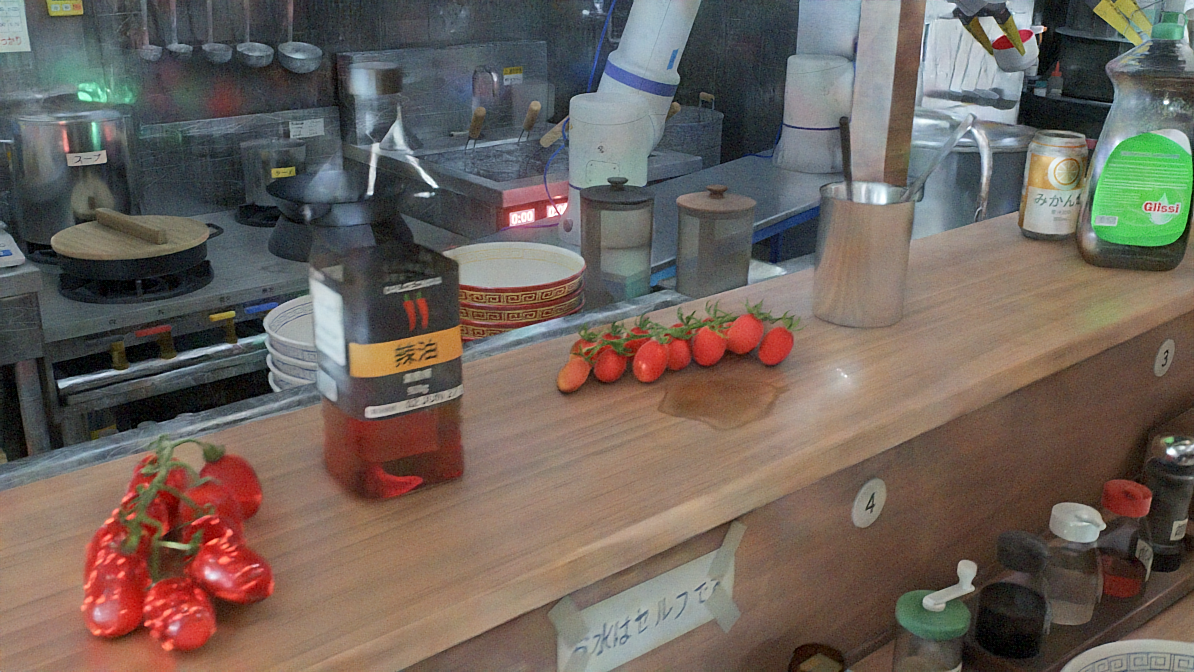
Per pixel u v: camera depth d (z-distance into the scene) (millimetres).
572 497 760
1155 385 1252
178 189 2940
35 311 2085
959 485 1022
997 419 1034
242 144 2907
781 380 956
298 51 3043
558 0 3594
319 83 3148
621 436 849
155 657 592
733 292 1176
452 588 656
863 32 1179
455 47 3360
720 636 844
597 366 936
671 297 1433
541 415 883
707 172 3005
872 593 973
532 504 750
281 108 3096
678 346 951
